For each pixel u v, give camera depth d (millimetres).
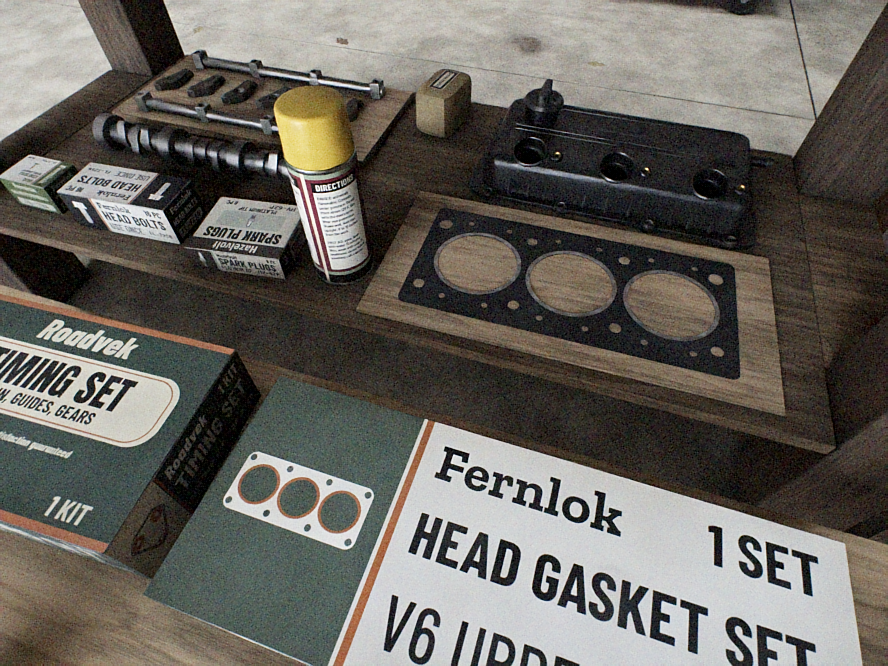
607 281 576
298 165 459
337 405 401
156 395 384
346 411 398
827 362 512
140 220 603
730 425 480
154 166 718
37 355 407
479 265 591
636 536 340
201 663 340
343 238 525
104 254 612
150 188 604
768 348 518
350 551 335
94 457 354
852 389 459
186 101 804
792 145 1101
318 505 353
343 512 350
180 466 372
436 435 386
